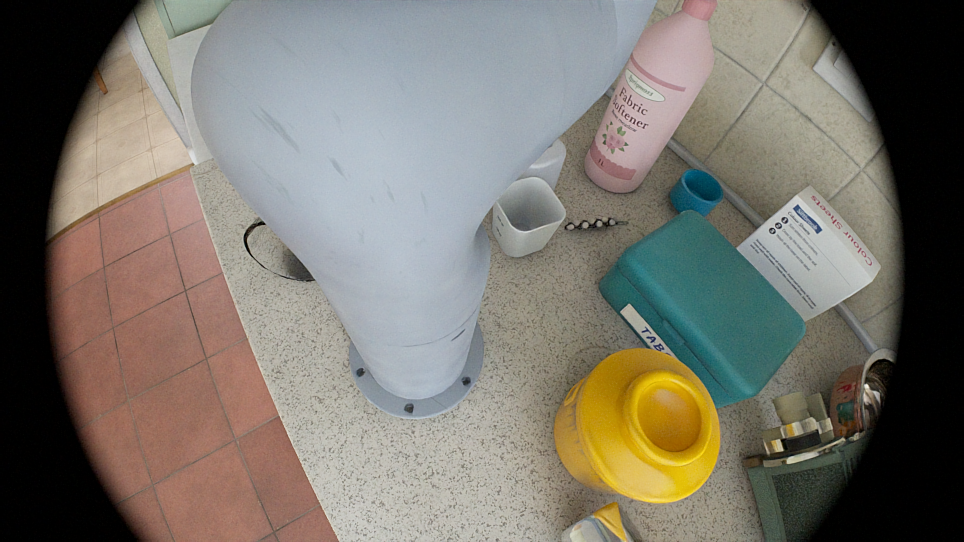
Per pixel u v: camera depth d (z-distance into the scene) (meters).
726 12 0.390
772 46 0.366
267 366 0.333
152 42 1.083
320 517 0.995
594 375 0.263
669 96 0.352
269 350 0.341
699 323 0.313
